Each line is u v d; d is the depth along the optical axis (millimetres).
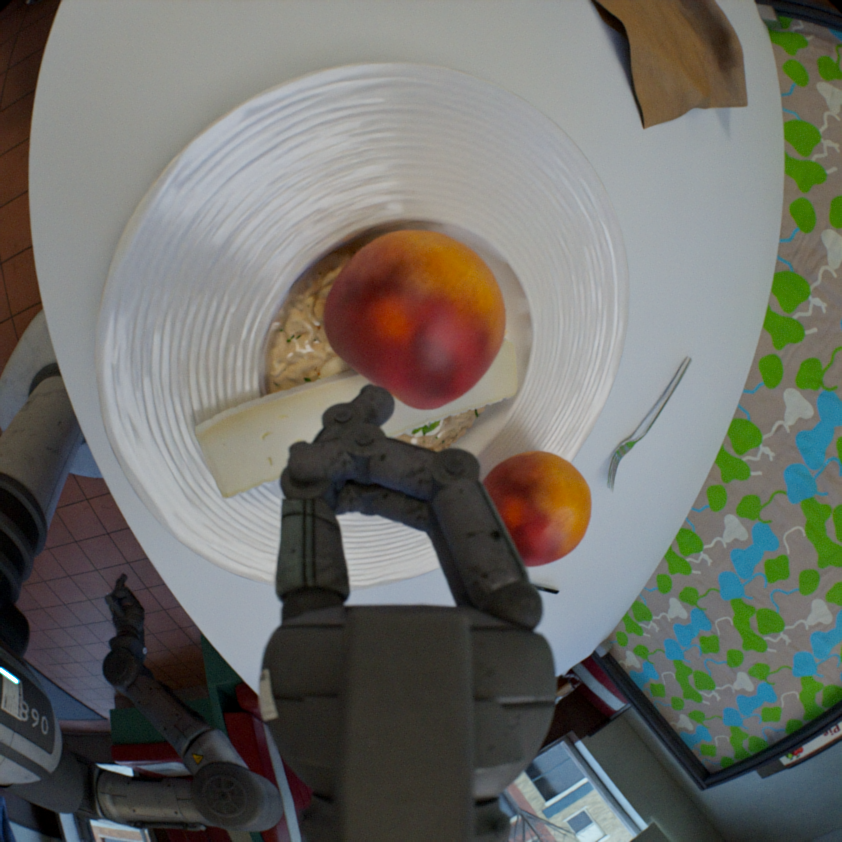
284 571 76
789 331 426
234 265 139
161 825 179
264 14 96
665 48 156
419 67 110
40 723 142
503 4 127
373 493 102
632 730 1694
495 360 209
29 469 345
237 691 1093
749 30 150
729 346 436
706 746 609
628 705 1615
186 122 117
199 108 116
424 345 128
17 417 387
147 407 145
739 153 262
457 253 130
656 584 818
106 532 991
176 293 130
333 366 189
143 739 1206
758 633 527
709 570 664
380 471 91
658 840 940
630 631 916
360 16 115
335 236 152
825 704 304
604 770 1508
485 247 189
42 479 367
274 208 133
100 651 1200
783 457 481
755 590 546
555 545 210
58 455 428
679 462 528
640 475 473
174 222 113
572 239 197
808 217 316
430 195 158
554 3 131
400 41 131
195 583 255
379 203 151
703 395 459
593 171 166
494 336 141
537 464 221
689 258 306
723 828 793
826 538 392
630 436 407
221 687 1116
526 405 253
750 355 496
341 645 58
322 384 179
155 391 144
